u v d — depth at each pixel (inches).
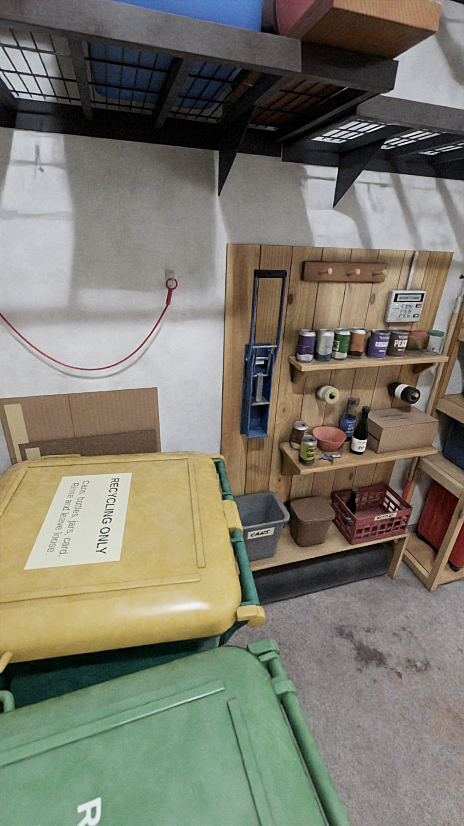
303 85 33.17
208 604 29.60
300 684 62.96
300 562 76.41
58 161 41.79
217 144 45.31
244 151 46.47
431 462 78.46
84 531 35.44
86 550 33.36
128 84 34.42
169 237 48.45
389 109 34.29
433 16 23.64
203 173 46.42
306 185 50.57
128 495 40.50
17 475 42.97
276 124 44.75
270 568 74.84
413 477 82.13
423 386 73.19
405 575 84.41
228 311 54.31
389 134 40.58
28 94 38.71
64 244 45.41
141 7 22.67
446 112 35.88
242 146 46.17
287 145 46.59
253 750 21.22
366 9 22.46
